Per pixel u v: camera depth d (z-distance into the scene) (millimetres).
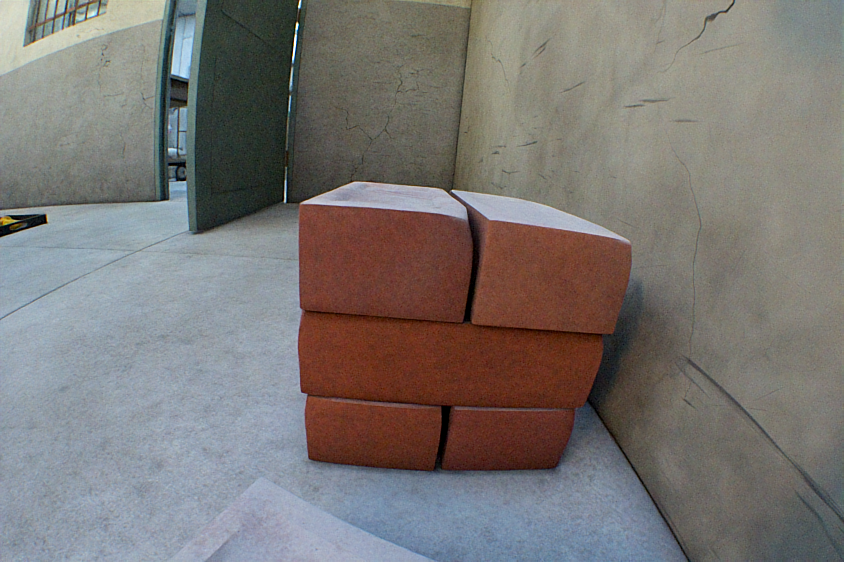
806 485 112
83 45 1350
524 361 258
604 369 379
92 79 1454
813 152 123
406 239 220
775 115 148
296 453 298
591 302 235
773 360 159
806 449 120
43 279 577
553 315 239
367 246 222
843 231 108
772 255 165
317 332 247
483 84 1144
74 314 461
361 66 1575
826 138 111
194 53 827
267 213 1485
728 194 205
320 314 244
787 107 136
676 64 243
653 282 303
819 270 127
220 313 543
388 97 1641
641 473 279
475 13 1326
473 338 250
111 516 187
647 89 295
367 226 217
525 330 248
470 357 256
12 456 190
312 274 228
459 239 222
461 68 1585
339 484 272
